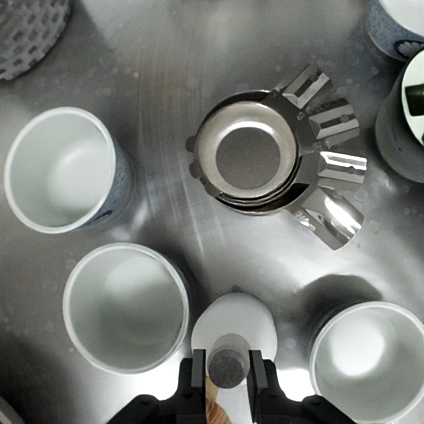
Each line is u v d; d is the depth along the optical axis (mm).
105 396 316
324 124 268
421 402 339
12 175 247
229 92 315
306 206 270
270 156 285
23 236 305
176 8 308
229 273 321
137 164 311
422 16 317
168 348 268
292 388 329
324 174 269
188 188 316
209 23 311
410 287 333
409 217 331
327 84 264
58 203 296
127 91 308
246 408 326
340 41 321
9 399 308
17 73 295
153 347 295
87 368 314
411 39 273
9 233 304
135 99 309
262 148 284
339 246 273
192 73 312
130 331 306
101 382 316
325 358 321
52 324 310
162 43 308
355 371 324
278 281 324
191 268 318
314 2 317
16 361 308
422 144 244
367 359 324
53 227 248
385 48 309
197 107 313
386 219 330
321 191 270
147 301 308
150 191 313
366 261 330
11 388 308
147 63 308
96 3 301
